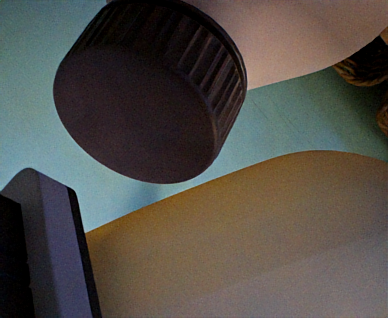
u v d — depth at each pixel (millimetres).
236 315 101
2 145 769
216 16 179
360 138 1144
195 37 170
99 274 111
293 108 1064
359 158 110
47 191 105
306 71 223
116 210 837
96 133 188
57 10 850
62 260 97
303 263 100
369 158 111
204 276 104
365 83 1014
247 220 105
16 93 793
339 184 104
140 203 860
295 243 101
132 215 120
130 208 849
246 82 182
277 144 1026
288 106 1058
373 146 1160
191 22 171
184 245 107
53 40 837
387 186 103
